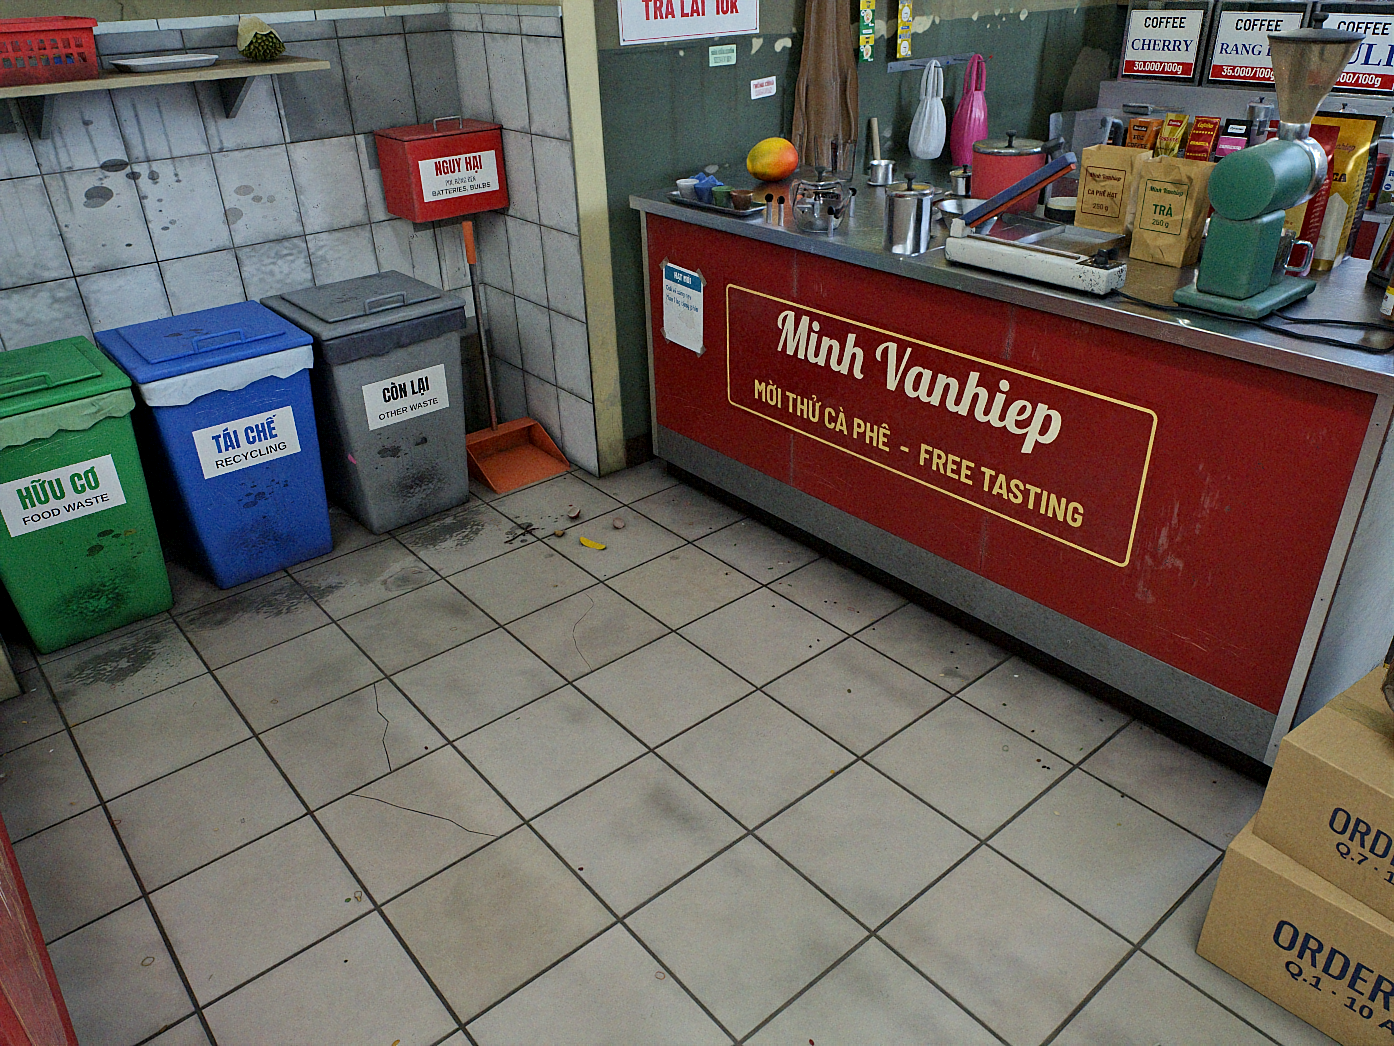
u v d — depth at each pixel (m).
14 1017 0.955
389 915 1.764
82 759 2.136
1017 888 1.778
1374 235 2.956
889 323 2.267
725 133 3.049
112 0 2.471
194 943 1.725
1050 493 2.087
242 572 2.707
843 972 1.642
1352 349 1.607
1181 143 3.338
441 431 2.928
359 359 2.673
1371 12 3.204
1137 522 1.955
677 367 2.931
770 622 2.501
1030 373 2.028
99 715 2.261
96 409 2.302
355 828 1.944
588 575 2.713
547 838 1.908
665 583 2.669
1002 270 2.009
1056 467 2.055
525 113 2.851
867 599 2.578
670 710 2.221
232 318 2.650
